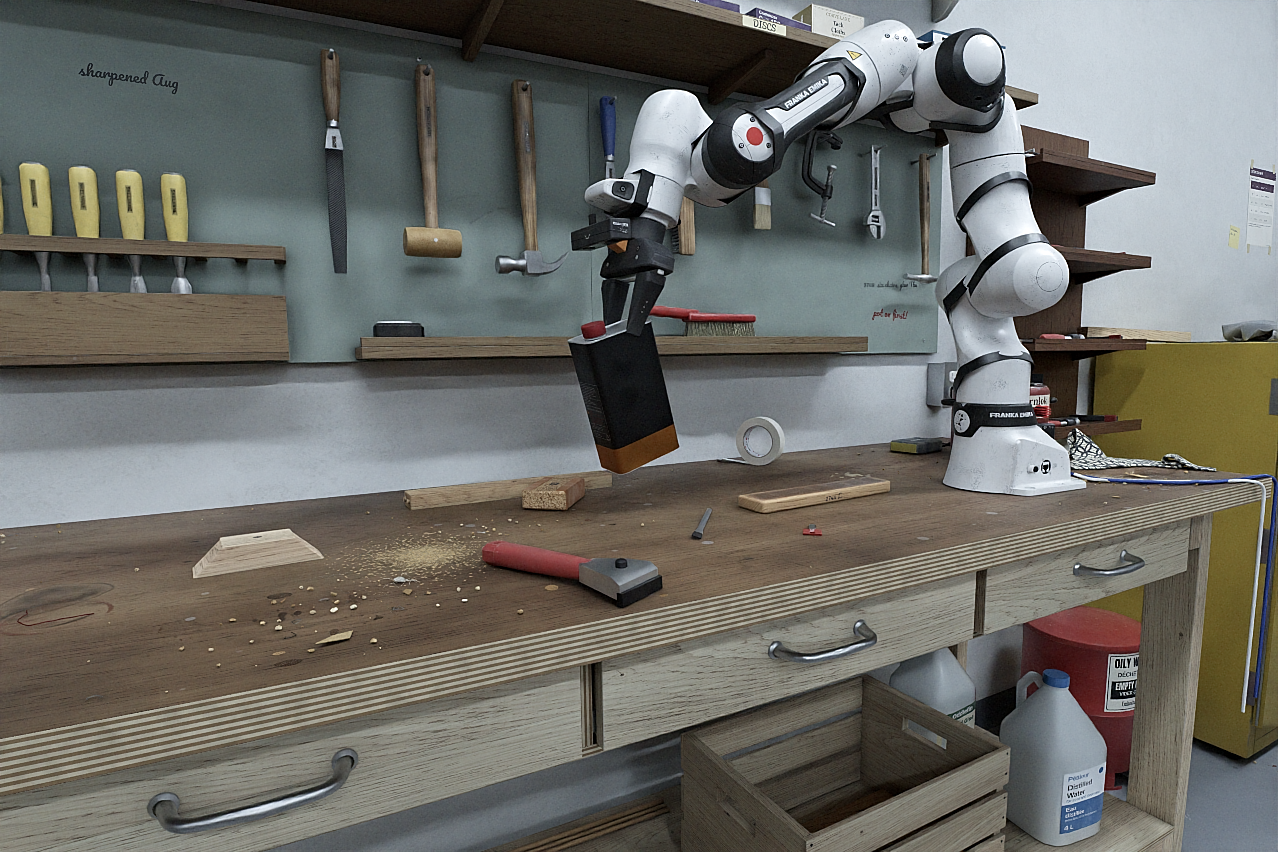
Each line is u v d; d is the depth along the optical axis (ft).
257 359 3.338
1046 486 3.653
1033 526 2.975
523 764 2.142
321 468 3.750
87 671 1.689
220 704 1.569
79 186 2.974
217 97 3.317
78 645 1.843
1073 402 6.767
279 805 1.687
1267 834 5.116
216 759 1.744
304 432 3.695
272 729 1.625
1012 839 4.180
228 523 3.198
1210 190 7.784
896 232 5.461
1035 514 3.188
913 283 5.595
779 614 2.316
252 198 3.426
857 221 5.263
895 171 5.399
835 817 4.230
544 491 3.382
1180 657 4.180
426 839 4.205
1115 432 6.097
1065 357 6.641
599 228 2.997
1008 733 4.338
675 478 4.213
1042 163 5.370
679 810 4.517
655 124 3.086
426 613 2.067
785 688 2.614
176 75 3.232
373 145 3.660
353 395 3.793
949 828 3.606
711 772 3.754
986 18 5.827
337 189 3.445
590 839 4.238
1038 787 4.139
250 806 1.666
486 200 3.962
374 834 4.056
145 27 3.159
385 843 4.091
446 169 3.845
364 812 1.929
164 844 1.705
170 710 1.523
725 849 3.679
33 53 2.981
